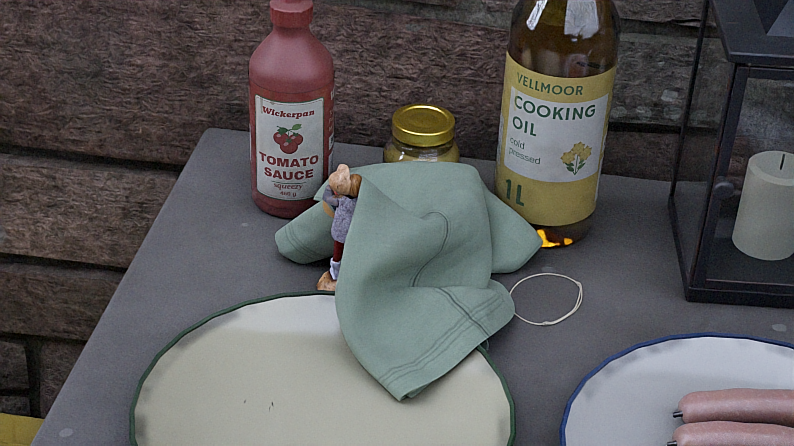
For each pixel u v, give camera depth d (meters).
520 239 1.022
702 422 0.859
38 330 1.378
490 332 0.932
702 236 0.969
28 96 1.224
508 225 1.026
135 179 1.250
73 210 1.283
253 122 1.038
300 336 0.939
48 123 1.234
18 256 1.342
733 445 0.848
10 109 1.235
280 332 0.939
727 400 0.875
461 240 0.965
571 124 0.986
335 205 0.954
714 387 0.916
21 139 1.250
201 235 1.050
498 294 0.964
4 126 1.245
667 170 1.163
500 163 1.038
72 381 0.906
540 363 0.941
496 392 0.886
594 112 0.989
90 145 1.237
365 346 0.908
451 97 1.160
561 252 1.051
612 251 1.055
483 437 0.856
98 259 1.313
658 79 1.111
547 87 0.971
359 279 0.913
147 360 0.926
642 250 1.057
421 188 1.018
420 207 0.999
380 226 0.925
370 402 0.895
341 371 0.919
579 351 0.953
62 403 0.887
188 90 1.192
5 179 1.275
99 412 0.882
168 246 1.036
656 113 1.129
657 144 1.150
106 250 1.305
